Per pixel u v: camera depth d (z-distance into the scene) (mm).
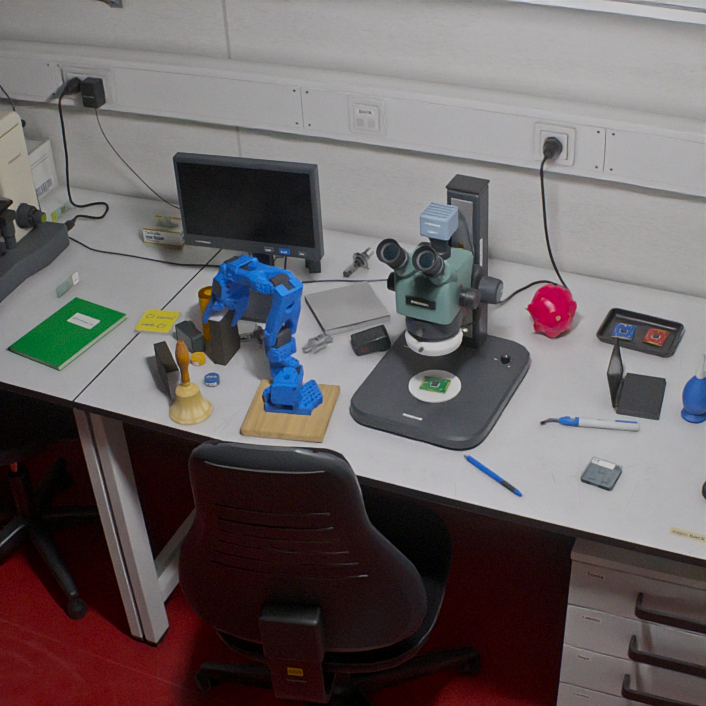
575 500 1938
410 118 2374
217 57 2571
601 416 2111
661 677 2073
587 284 2467
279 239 2342
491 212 2510
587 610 2048
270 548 1833
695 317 2348
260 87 2480
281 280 2054
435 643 2659
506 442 2069
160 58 2584
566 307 2271
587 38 2195
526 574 2817
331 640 1966
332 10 2388
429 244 2058
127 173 2874
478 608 2738
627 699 2145
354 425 2131
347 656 2073
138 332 2413
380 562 1861
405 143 2415
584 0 1813
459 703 2515
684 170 2186
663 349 2261
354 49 2420
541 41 2239
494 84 2335
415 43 2355
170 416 2174
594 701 2183
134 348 2367
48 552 2798
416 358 2232
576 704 2209
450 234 1978
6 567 2923
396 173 2554
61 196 2934
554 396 2166
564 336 2319
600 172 2267
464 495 1965
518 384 2185
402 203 2592
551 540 2905
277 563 1861
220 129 2681
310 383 2185
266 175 2263
